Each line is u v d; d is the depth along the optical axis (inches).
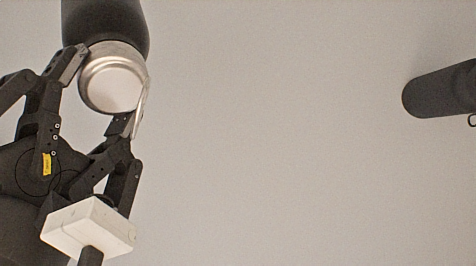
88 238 10.64
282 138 35.62
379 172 35.56
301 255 35.34
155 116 35.63
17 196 12.58
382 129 35.67
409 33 35.91
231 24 35.88
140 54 15.47
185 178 35.49
